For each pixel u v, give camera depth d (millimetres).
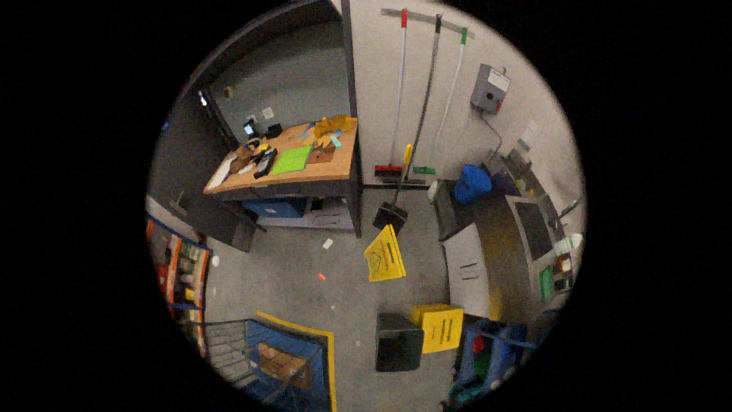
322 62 428
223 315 711
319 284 1060
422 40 305
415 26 229
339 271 1125
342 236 1295
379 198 1509
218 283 918
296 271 1114
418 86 590
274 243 1253
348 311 941
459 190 924
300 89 559
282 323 832
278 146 638
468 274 719
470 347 500
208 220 661
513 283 323
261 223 1150
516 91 319
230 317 729
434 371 540
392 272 645
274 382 331
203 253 971
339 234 1306
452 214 961
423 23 198
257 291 968
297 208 1054
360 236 1221
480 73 354
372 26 263
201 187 575
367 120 853
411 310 890
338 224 1135
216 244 1197
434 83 547
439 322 604
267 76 416
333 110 723
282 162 539
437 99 644
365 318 907
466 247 794
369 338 808
